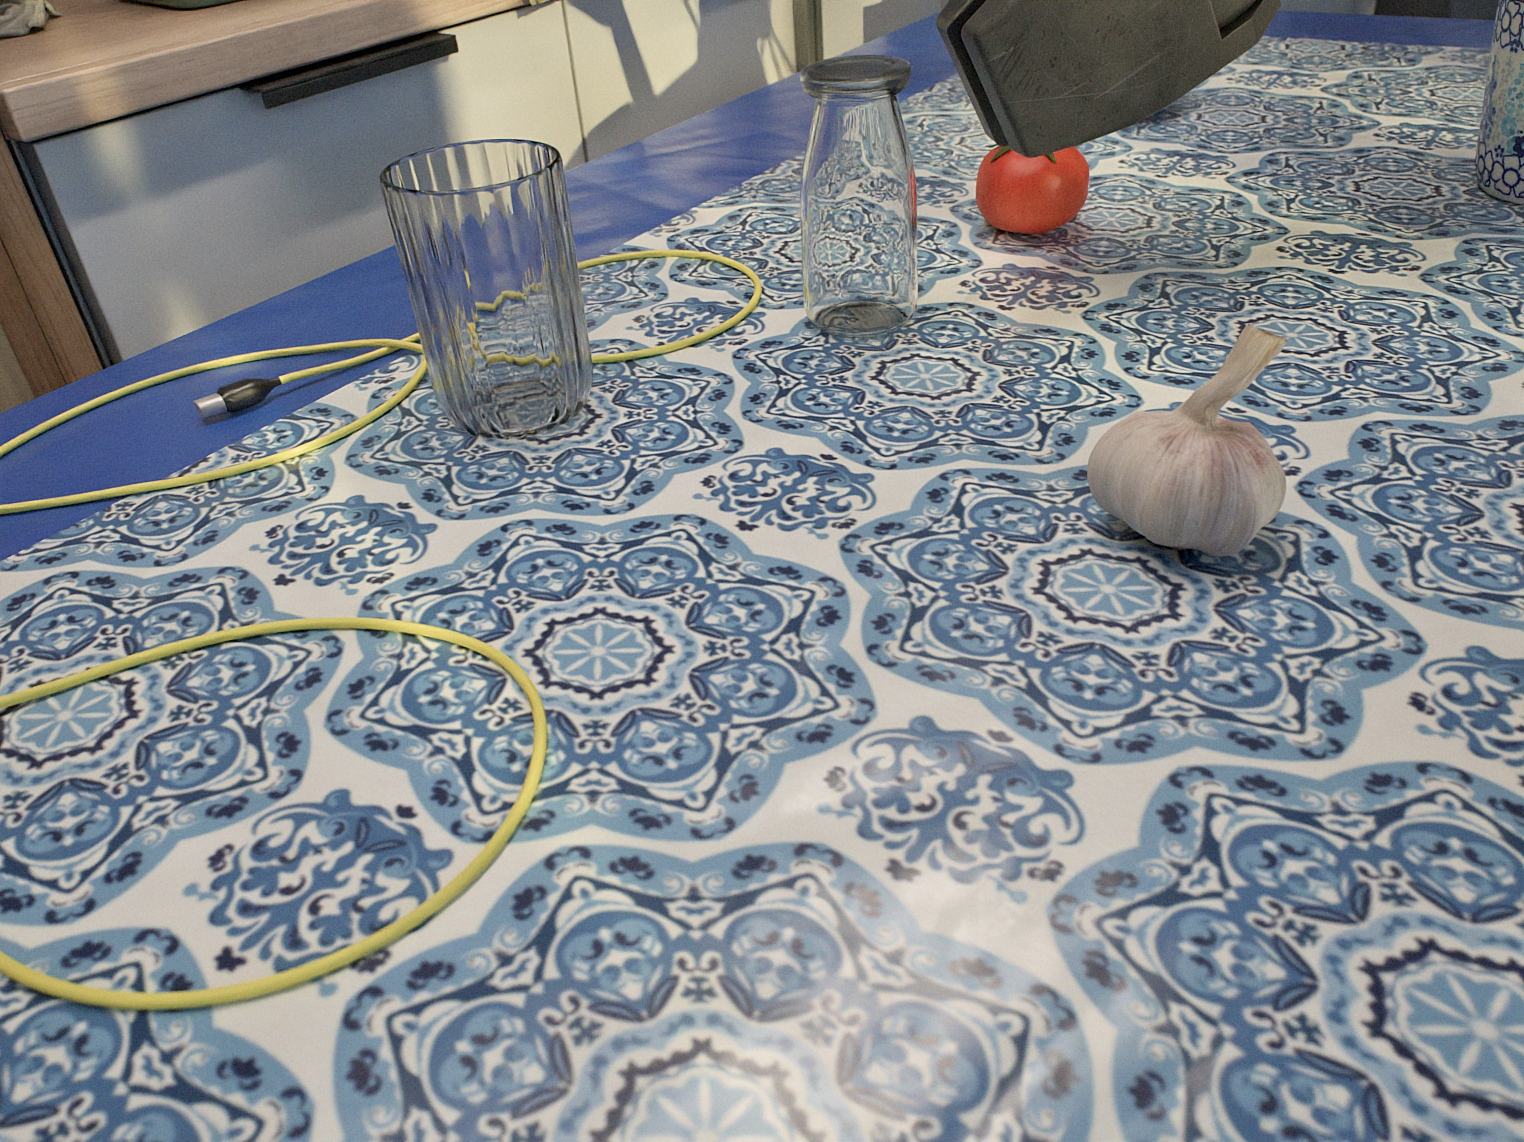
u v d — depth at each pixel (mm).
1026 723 316
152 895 288
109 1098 244
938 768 305
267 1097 242
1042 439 438
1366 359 472
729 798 301
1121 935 259
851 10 1165
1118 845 280
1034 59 470
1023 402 463
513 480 441
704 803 300
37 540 431
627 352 518
